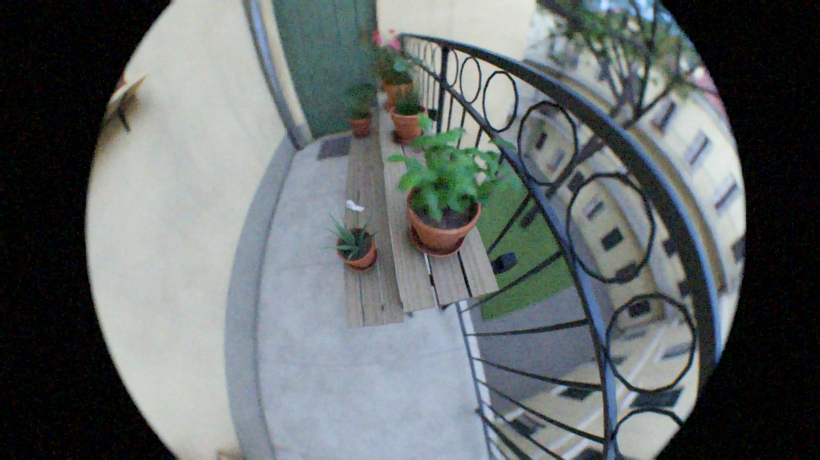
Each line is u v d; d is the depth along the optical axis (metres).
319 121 1.746
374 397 0.706
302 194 1.423
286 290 0.994
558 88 0.151
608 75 2.650
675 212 0.052
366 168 0.951
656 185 0.070
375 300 0.602
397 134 0.593
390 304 0.596
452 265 0.379
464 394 0.714
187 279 0.432
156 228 0.278
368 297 0.606
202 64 0.333
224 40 0.399
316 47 1.074
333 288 1.022
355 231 0.579
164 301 0.262
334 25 0.949
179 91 0.261
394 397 0.711
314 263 1.102
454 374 0.778
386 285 0.631
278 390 0.649
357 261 0.549
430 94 1.688
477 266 0.377
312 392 0.683
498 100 2.071
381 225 0.761
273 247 1.153
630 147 0.089
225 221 0.771
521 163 0.296
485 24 1.195
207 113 0.525
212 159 0.643
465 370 0.787
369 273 0.653
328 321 0.916
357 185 0.884
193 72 0.297
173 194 0.381
